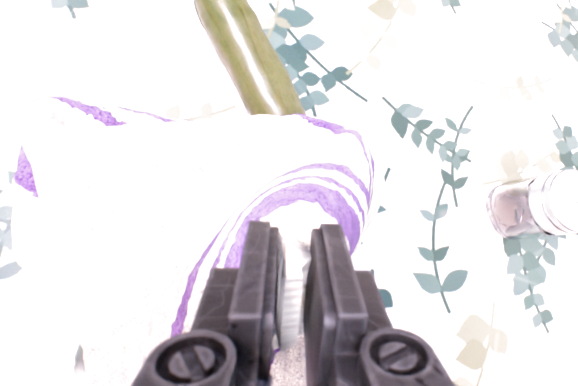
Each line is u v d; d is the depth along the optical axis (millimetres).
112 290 216
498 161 340
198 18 284
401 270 290
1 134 231
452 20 359
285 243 94
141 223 221
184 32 278
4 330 211
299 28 308
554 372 311
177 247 231
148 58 266
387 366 62
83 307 209
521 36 382
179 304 150
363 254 283
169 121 252
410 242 297
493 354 298
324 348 69
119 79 258
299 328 102
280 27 303
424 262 297
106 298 214
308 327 94
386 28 334
